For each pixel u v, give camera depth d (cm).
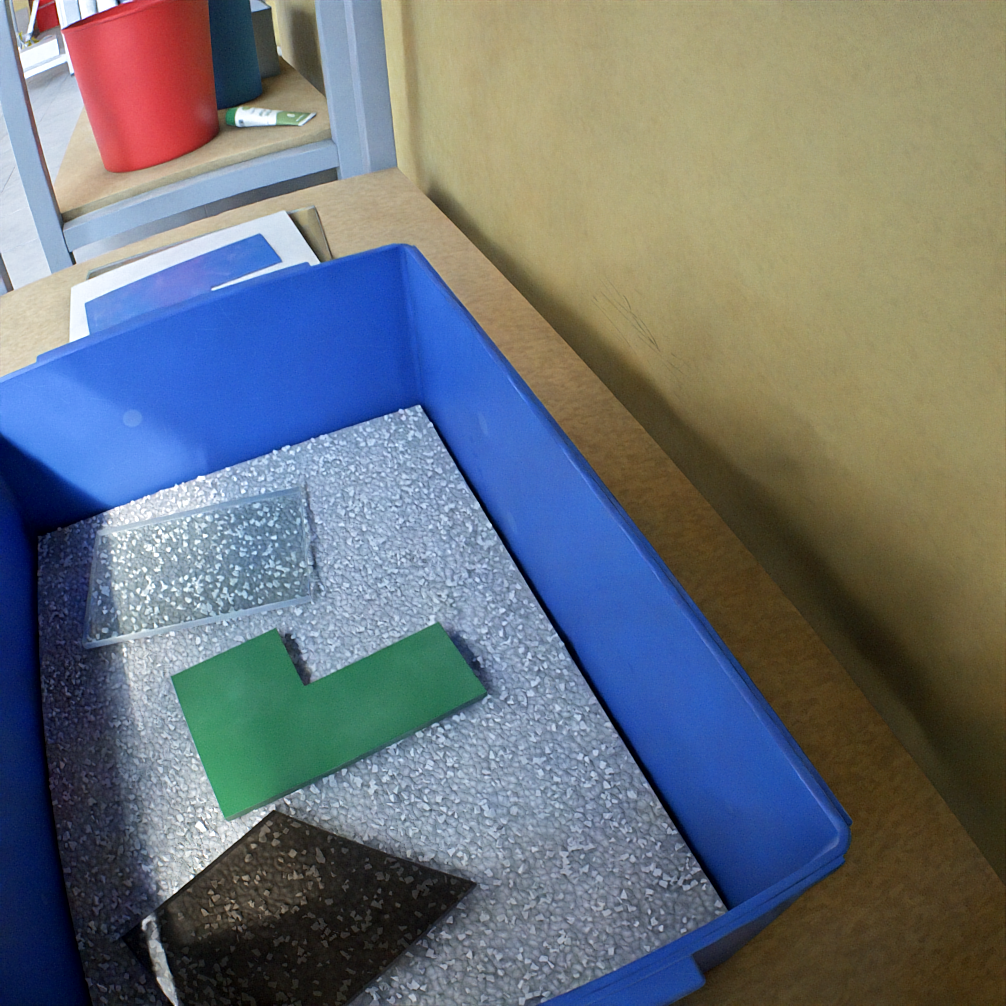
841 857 19.3
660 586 27.0
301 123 116.0
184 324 41.8
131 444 45.2
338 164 114.6
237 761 33.9
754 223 45.4
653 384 65.6
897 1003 28.5
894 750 38.8
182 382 44.2
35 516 44.8
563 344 66.2
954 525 37.7
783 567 55.7
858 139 34.4
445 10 76.9
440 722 36.4
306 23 150.0
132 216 104.1
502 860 31.4
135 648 39.2
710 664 25.1
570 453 31.4
